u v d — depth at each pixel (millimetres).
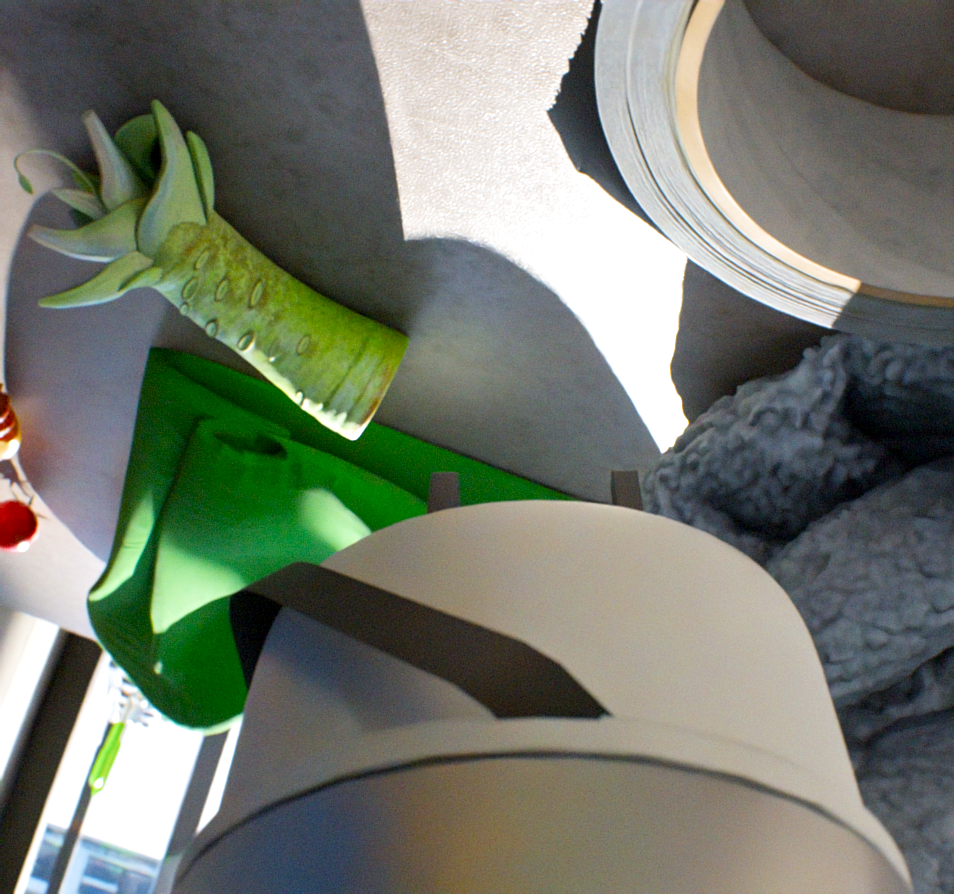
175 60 230
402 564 124
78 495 500
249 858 82
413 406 345
